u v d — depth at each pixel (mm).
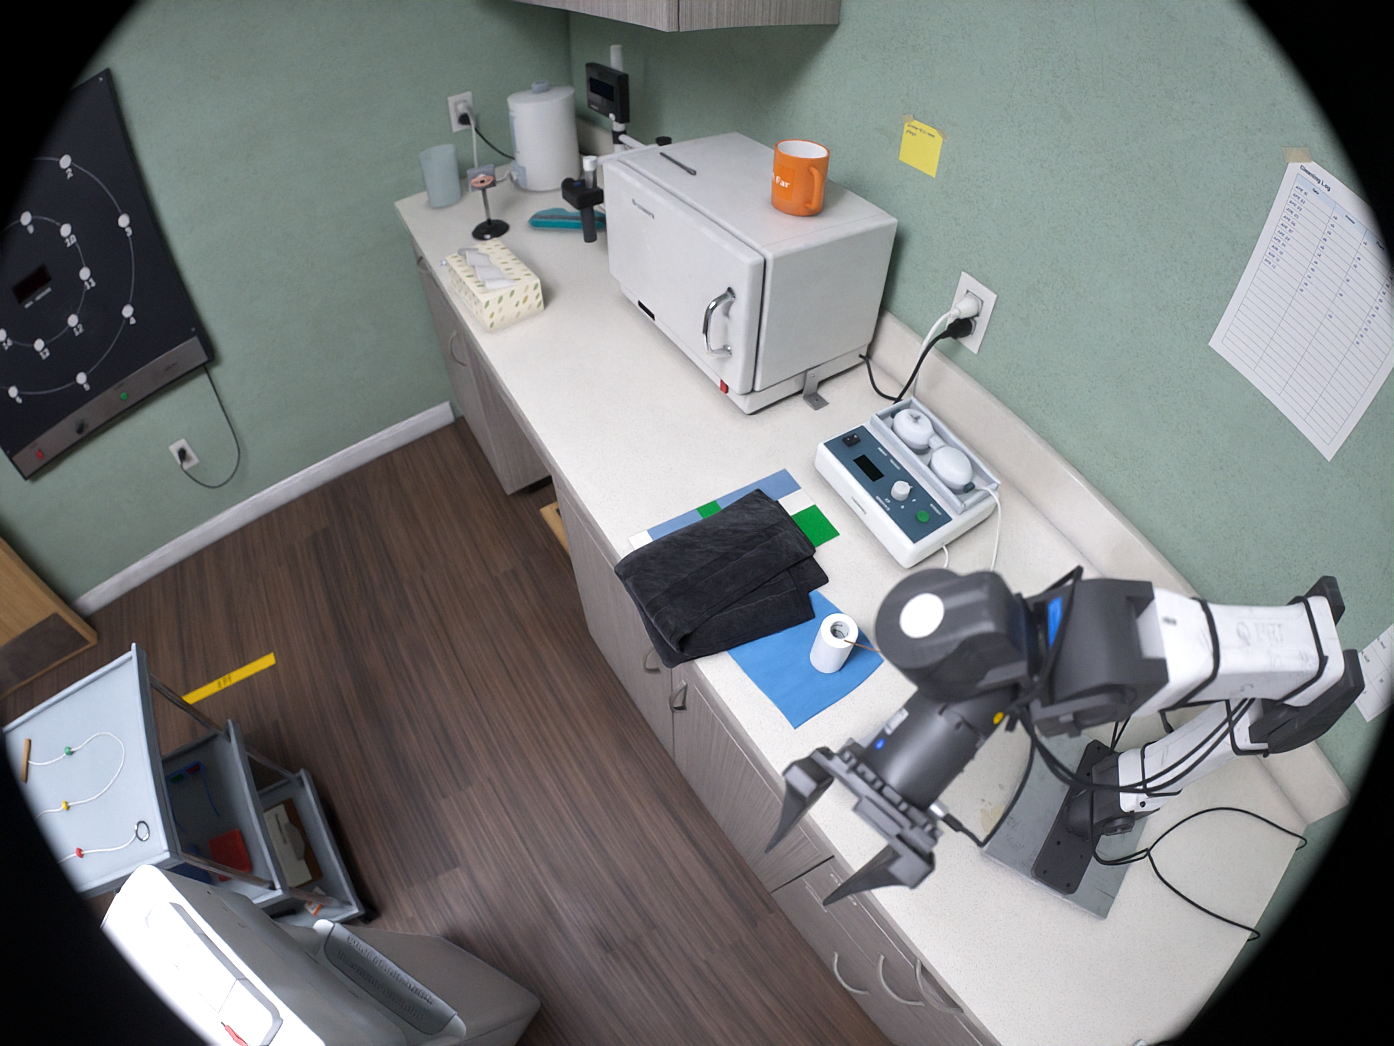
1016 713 302
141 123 977
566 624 1797
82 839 568
